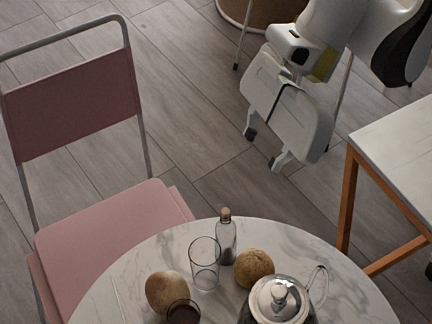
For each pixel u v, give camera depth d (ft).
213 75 9.559
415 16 3.405
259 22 10.077
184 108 9.110
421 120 5.312
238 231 4.241
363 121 8.823
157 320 3.833
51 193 8.160
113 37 10.246
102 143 8.710
